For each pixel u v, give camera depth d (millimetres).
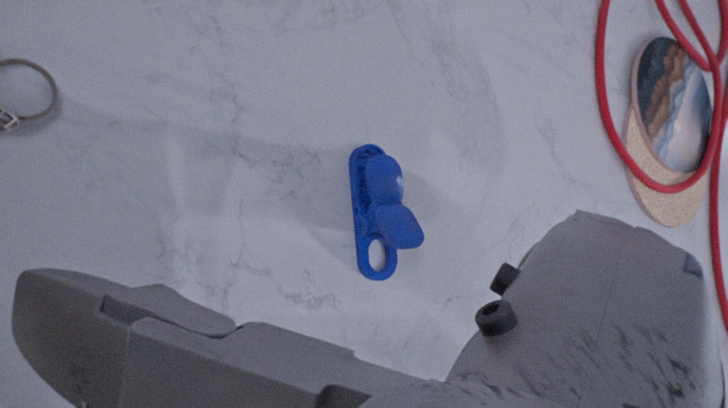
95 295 113
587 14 329
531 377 78
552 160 300
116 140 187
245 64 214
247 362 97
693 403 77
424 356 243
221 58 209
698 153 364
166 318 107
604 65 324
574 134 311
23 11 177
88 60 185
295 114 223
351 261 229
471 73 275
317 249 222
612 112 332
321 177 226
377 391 97
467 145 269
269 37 221
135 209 188
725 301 369
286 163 219
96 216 182
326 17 235
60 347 117
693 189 364
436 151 259
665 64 355
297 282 216
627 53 347
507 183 280
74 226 178
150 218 191
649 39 361
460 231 261
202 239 199
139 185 190
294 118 223
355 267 230
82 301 114
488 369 81
